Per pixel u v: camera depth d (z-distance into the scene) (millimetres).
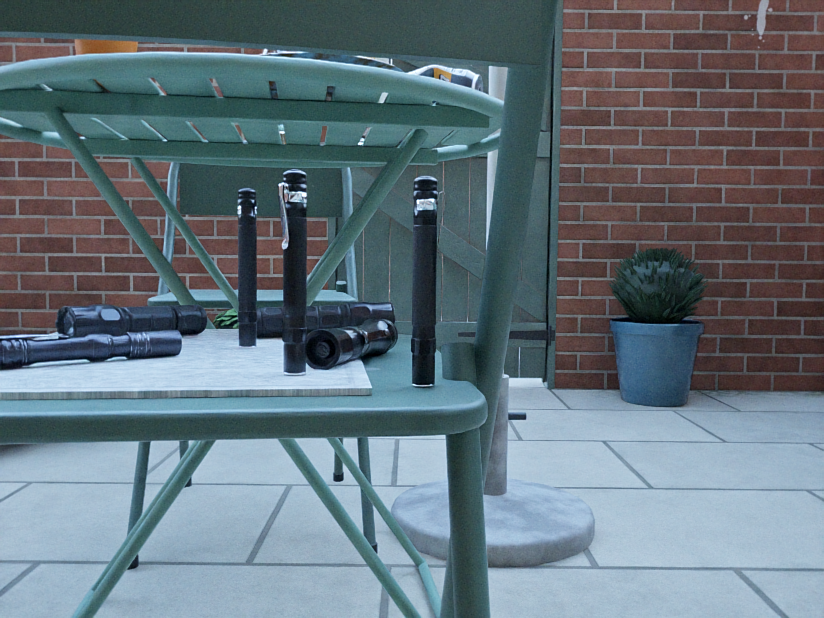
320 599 1166
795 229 3002
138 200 2994
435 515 1408
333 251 874
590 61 2960
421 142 880
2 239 3004
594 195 2993
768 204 2996
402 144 1159
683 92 2968
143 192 2992
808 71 2963
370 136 1081
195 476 1803
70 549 1352
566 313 3023
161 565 1286
